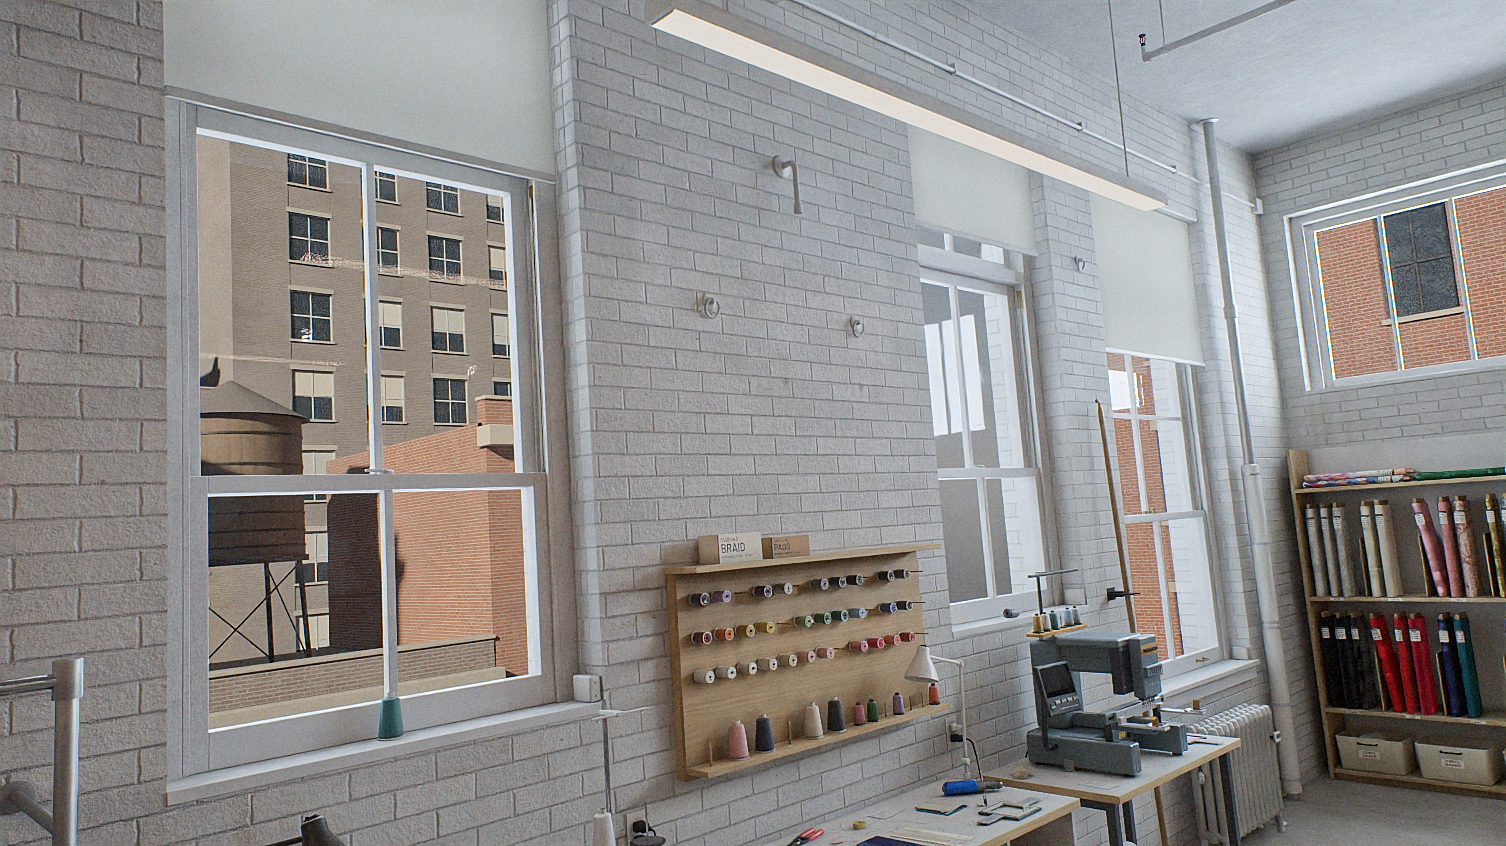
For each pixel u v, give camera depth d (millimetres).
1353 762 6310
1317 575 6485
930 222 4381
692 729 3008
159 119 2261
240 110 2424
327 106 2579
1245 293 6721
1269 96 6106
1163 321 5898
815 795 3390
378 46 2698
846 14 4073
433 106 2787
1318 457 6759
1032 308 5030
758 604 3258
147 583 2129
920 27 4434
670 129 3325
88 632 2048
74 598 2039
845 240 3884
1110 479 4962
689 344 3260
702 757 3021
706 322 3324
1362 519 6306
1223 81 5838
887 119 4177
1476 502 6137
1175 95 5985
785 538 3313
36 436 2031
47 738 1982
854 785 3527
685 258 3297
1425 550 6083
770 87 3696
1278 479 6695
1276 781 5456
